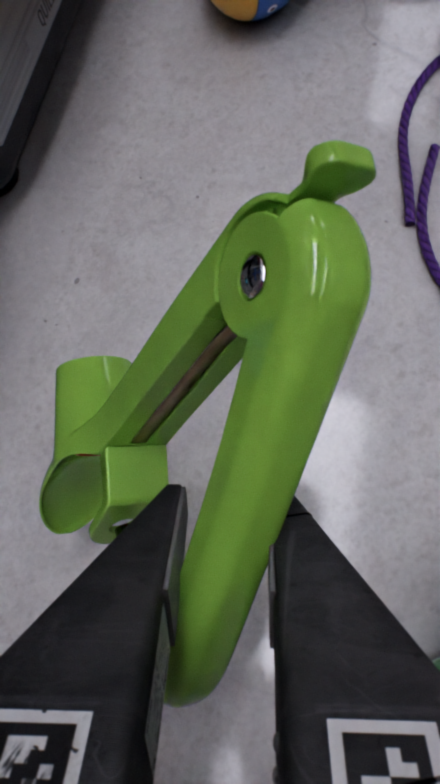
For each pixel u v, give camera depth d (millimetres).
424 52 350
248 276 130
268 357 127
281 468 136
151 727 120
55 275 337
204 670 162
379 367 297
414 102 337
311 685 113
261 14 354
